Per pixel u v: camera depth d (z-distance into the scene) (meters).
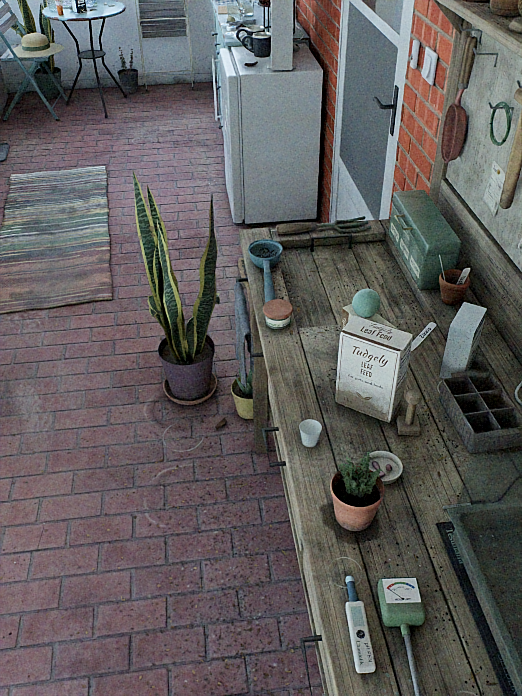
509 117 1.397
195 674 1.821
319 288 1.757
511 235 1.480
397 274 1.804
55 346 2.940
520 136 1.341
